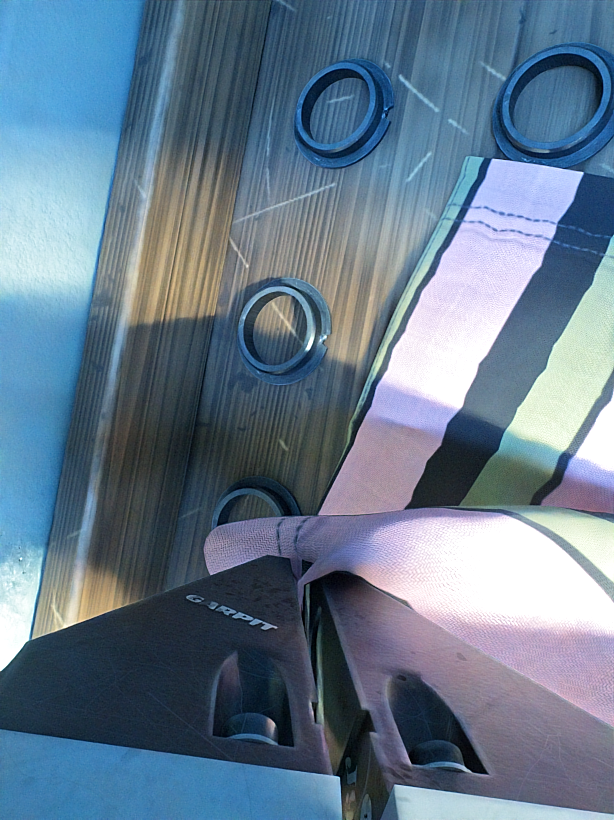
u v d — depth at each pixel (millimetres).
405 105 243
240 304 270
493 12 230
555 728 78
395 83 245
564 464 202
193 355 266
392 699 79
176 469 269
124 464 244
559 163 214
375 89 241
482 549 121
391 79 246
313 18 263
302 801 55
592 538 135
